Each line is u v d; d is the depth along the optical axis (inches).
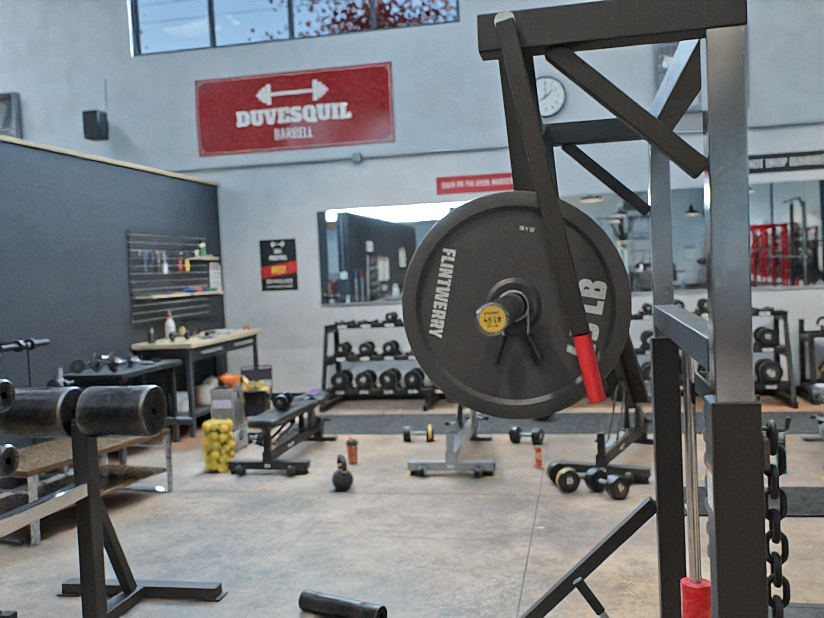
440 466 229.28
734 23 58.75
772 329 311.91
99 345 283.36
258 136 373.63
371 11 362.06
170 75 381.02
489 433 283.12
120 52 385.48
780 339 333.20
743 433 59.97
